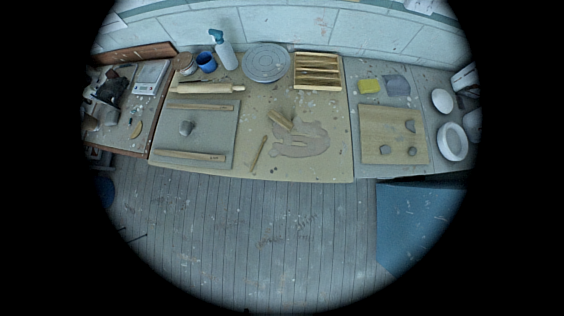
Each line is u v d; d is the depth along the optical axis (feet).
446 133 1.883
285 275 3.156
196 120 2.068
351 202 3.775
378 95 2.194
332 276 3.097
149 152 1.978
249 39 2.271
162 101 2.246
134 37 2.096
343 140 1.971
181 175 4.101
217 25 2.013
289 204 3.817
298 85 2.163
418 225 2.019
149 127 2.090
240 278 3.125
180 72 2.277
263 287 3.036
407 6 1.391
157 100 2.253
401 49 2.144
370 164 1.849
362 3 1.568
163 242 3.396
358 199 3.792
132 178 4.033
